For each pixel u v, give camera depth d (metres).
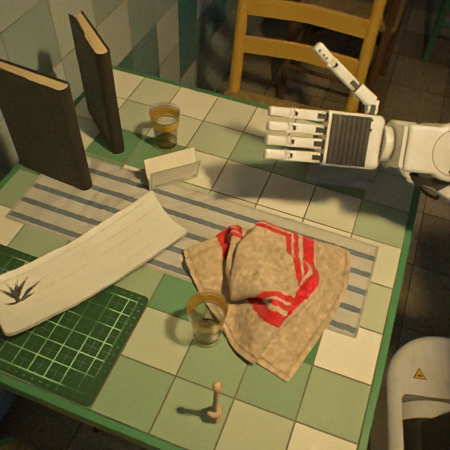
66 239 0.848
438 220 1.877
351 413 0.689
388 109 2.262
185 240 0.855
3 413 1.377
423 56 2.501
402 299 1.664
